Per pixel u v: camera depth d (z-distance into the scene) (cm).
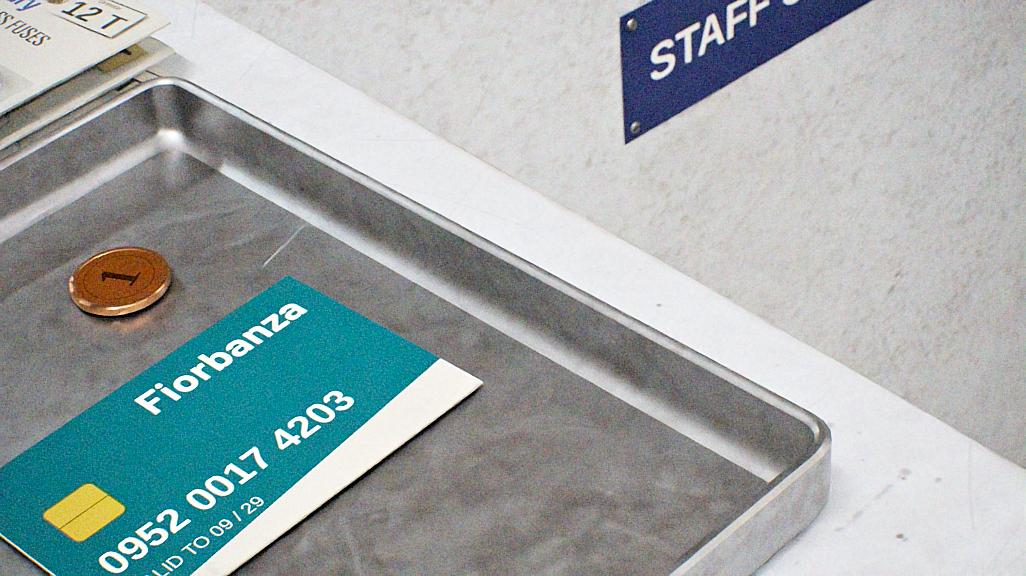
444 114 89.6
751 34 102.4
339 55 83.9
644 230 103.2
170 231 44.7
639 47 96.8
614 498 37.5
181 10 52.8
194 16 52.5
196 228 44.7
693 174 104.0
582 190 98.4
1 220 45.0
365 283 42.9
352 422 39.2
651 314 42.0
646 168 101.1
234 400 39.9
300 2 81.2
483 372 40.4
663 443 38.5
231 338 41.4
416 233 42.6
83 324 42.3
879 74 112.0
